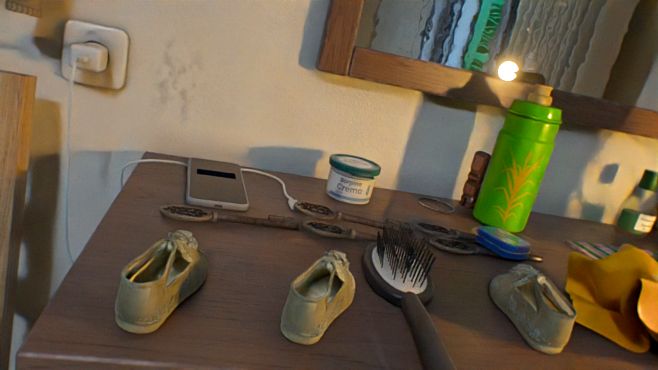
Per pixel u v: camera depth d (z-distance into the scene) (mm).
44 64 664
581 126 817
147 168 636
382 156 781
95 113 694
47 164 706
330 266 376
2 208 608
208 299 380
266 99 725
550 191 848
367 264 474
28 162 632
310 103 736
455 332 410
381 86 745
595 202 869
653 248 777
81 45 617
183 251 365
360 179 661
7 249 619
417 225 618
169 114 710
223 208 556
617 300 495
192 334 336
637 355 439
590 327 455
